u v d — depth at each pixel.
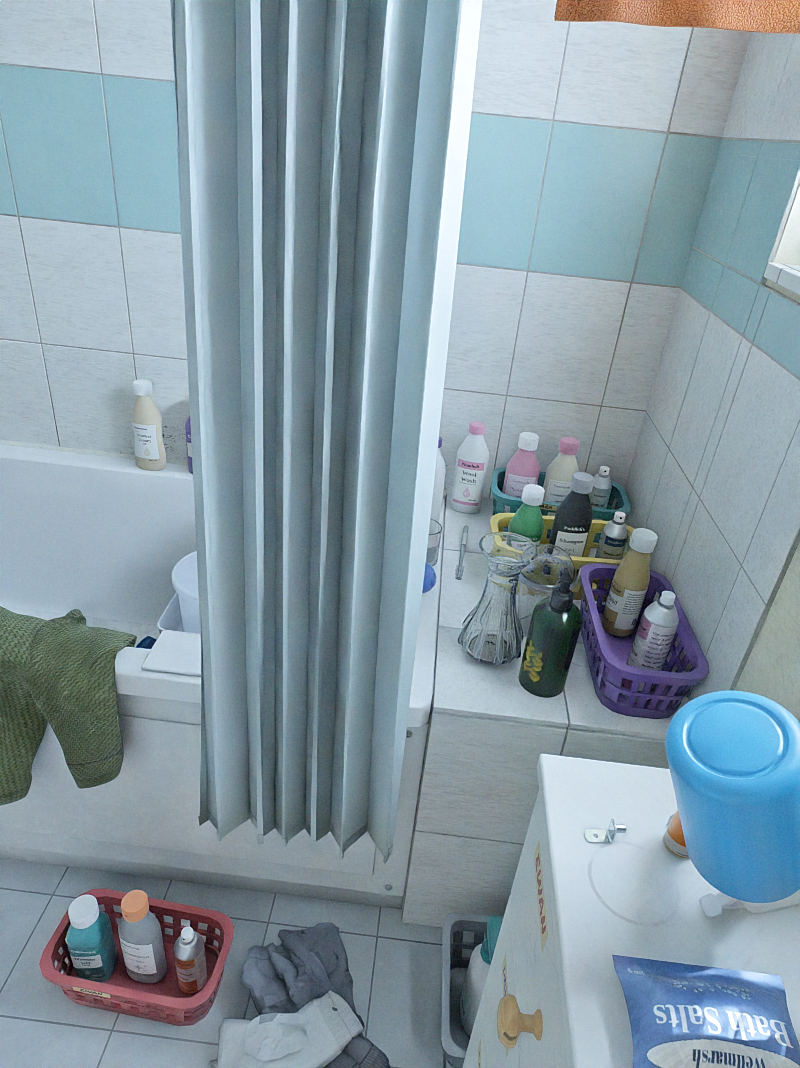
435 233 0.612
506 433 1.514
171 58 1.213
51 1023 1.105
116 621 1.710
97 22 1.195
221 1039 1.060
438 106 0.580
